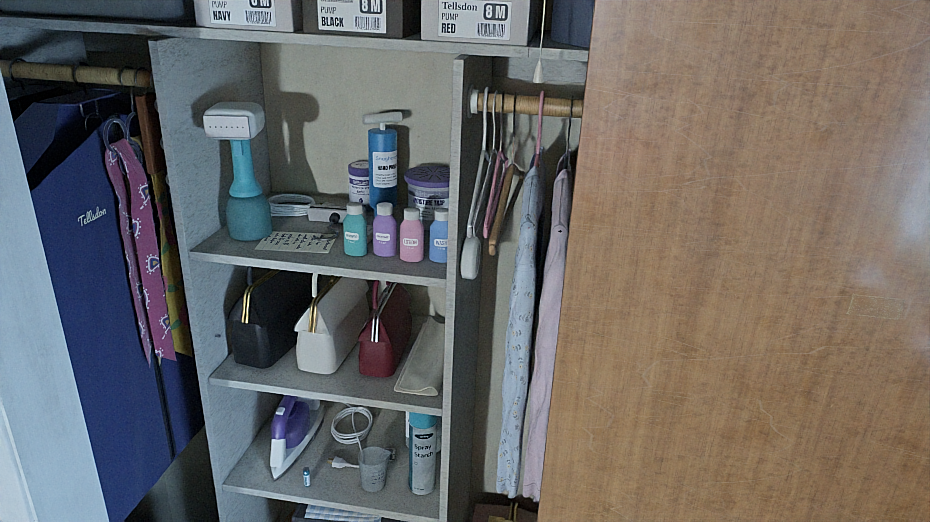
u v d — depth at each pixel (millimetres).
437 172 1485
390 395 1427
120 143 1280
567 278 665
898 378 648
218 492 1588
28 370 885
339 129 1593
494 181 1156
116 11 1274
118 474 1460
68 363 958
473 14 1133
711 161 596
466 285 1414
